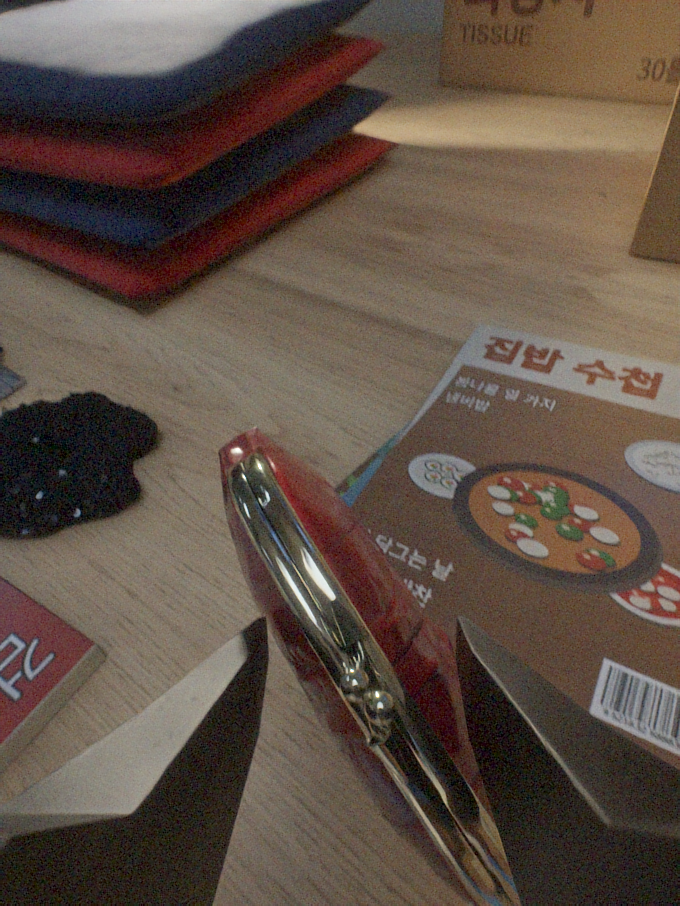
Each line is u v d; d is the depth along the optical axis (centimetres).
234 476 12.6
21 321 59.0
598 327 49.5
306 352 50.9
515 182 71.5
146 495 40.7
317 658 10.8
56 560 37.4
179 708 8.7
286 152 63.7
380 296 56.2
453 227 64.8
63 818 6.1
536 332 49.8
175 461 42.8
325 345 51.4
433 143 83.4
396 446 39.5
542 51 90.2
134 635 33.2
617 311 50.8
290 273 61.0
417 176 75.7
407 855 24.8
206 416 46.1
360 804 26.3
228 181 58.7
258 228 63.9
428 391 45.7
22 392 50.5
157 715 8.5
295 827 25.9
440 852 9.9
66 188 58.5
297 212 71.4
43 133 55.1
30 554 38.0
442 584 31.7
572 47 87.6
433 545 33.5
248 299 58.1
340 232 66.6
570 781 7.0
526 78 93.7
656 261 55.9
